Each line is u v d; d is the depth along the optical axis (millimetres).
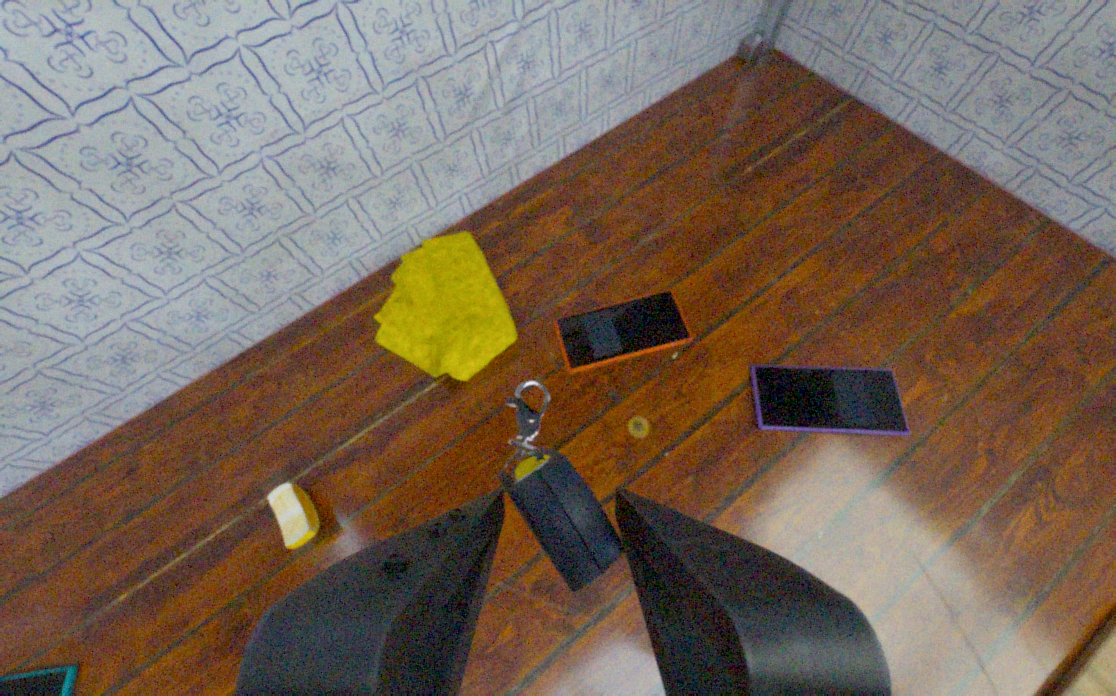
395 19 377
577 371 502
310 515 443
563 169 636
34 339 389
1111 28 430
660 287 546
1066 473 432
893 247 549
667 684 92
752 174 611
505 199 620
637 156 638
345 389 516
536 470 113
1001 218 557
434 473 470
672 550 86
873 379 473
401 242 572
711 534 93
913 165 600
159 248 397
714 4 601
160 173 355
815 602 65
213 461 490
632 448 468
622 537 128
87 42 280
